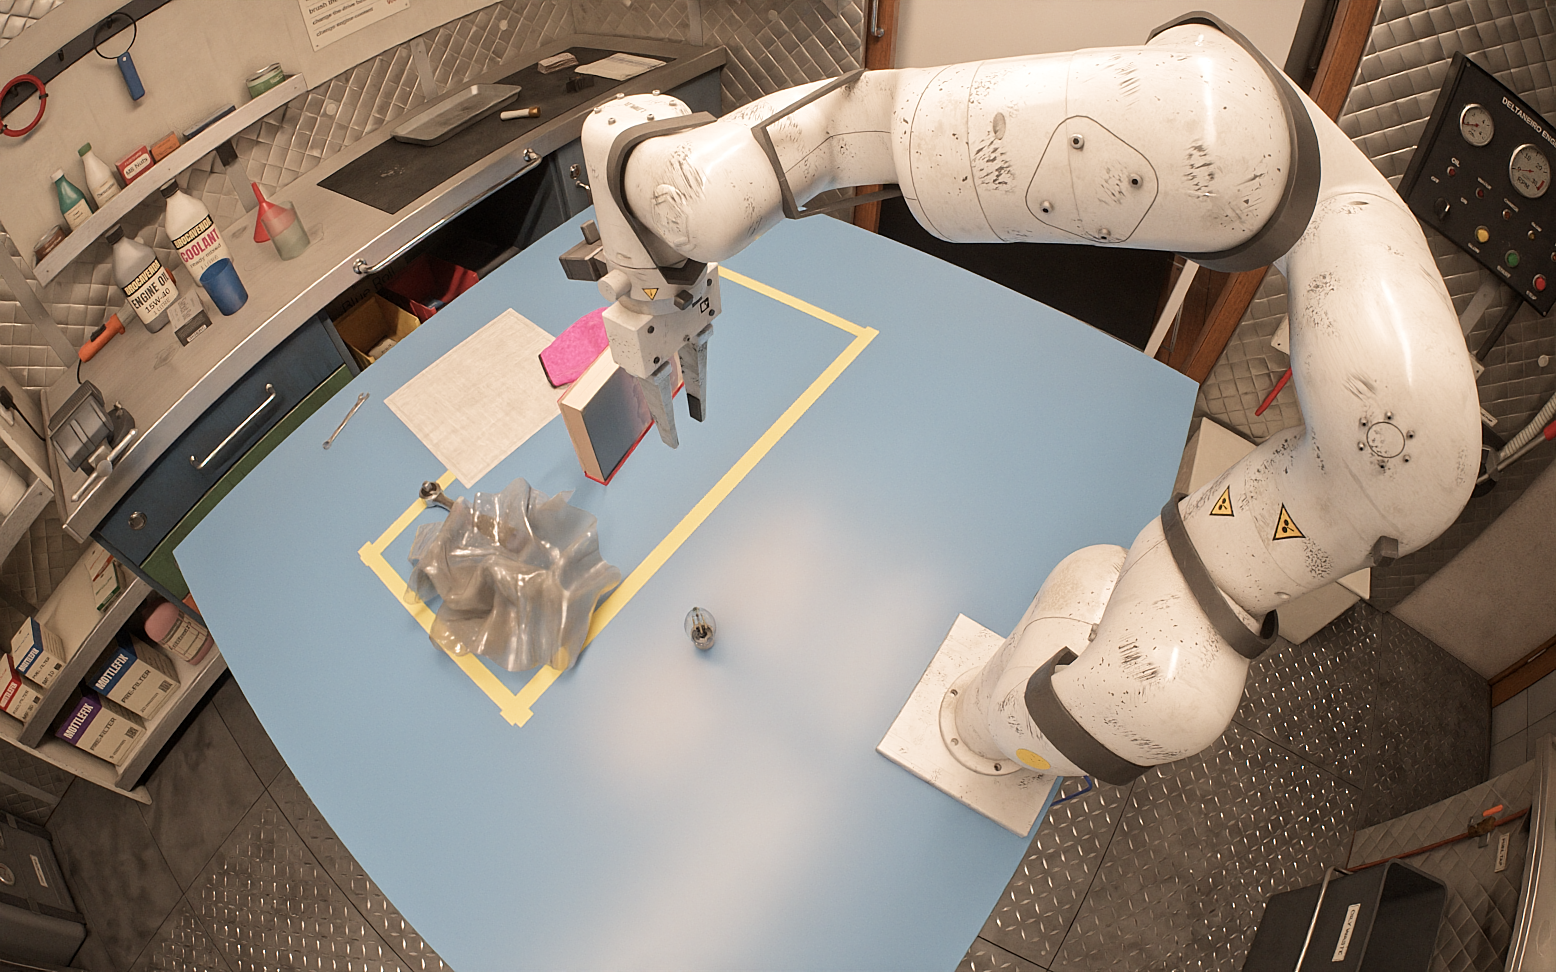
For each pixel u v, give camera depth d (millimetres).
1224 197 174
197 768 1242
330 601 763
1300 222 171
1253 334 1251
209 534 829
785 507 840
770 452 894
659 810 618
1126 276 1977
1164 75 172
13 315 761
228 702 1369
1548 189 477
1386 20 599
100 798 1126
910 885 562
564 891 563
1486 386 841
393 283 1451
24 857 809
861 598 760
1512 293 687
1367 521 185
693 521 831
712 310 530
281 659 709
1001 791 602
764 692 696
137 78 770
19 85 540
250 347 903
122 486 756
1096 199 208
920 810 609
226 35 929
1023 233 248
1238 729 1274
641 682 705
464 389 988
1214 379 1402
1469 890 537
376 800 610
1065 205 219
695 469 881
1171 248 213
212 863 1093
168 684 1231
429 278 1551
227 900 1041
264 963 963
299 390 1051
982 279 1122
